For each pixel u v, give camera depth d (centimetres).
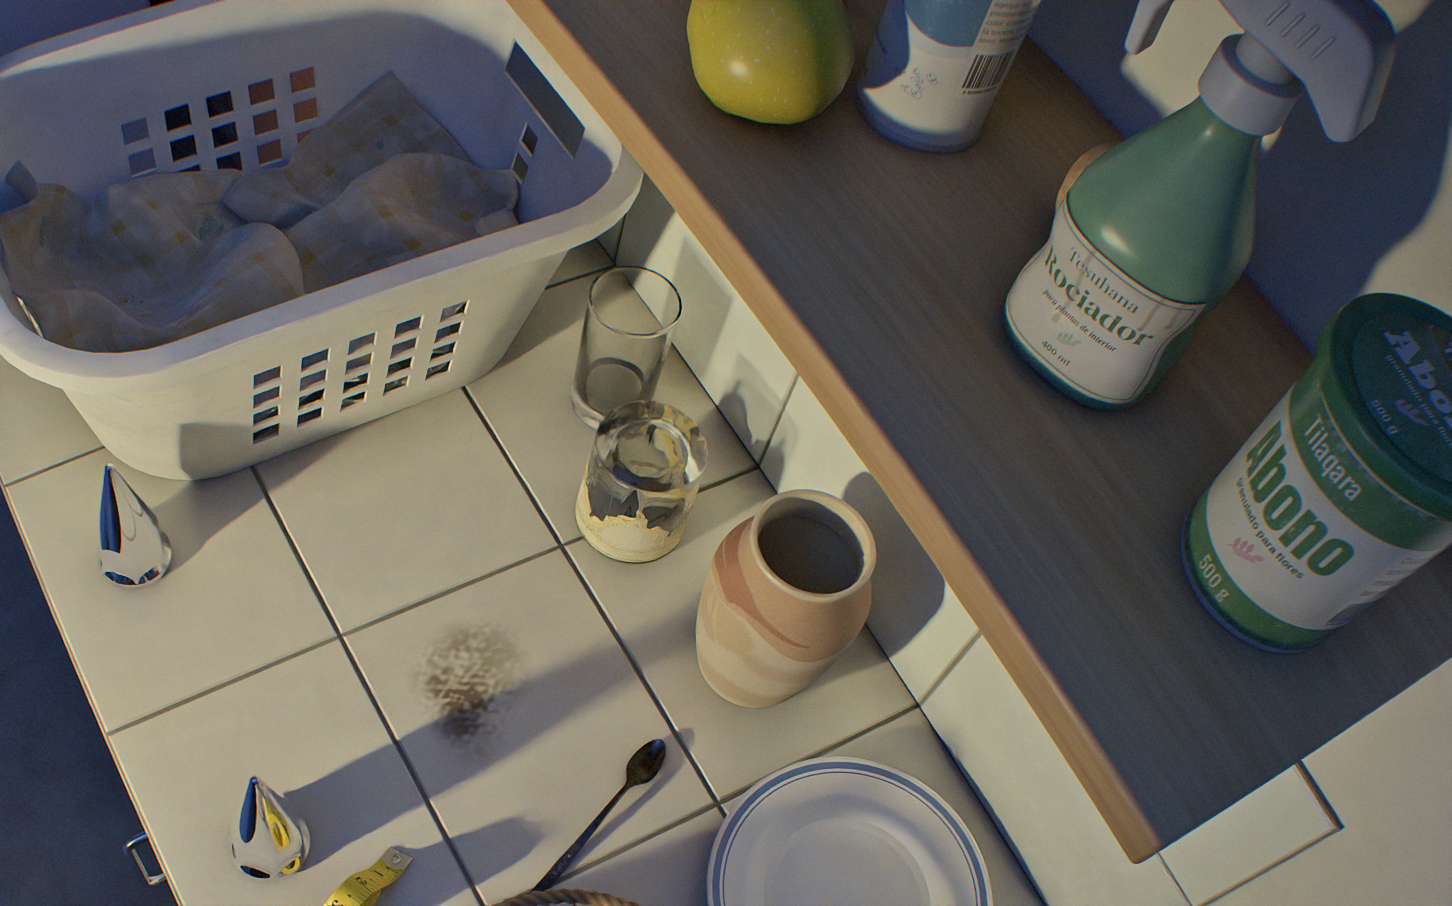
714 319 102.8
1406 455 38.4
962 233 55.8
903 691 100.1
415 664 97.5
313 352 89.6
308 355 89.7
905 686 100.4
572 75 59.7
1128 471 51.6
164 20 91.9
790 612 85.4
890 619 98.3
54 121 94.0
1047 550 49.6
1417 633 50.1
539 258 87.2
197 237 103.4
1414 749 59.2
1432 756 58.3
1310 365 42.1
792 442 100.4
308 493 102.2
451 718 96.1
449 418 106.0
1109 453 51.8
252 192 104.8
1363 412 38.6
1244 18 38.1
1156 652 48.4
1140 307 46.7
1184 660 48.4
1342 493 40.7
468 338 98.7
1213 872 75.9
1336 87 37.1
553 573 101.3
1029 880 95.3
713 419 108.2
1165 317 46.6
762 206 55.2
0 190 93.1
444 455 104.6
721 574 88.0
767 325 54.7
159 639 96.5
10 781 174.3
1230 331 55.4
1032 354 52.2
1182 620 49.0
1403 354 40.1
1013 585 48.9
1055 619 48.5
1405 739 59.5
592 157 94.6
